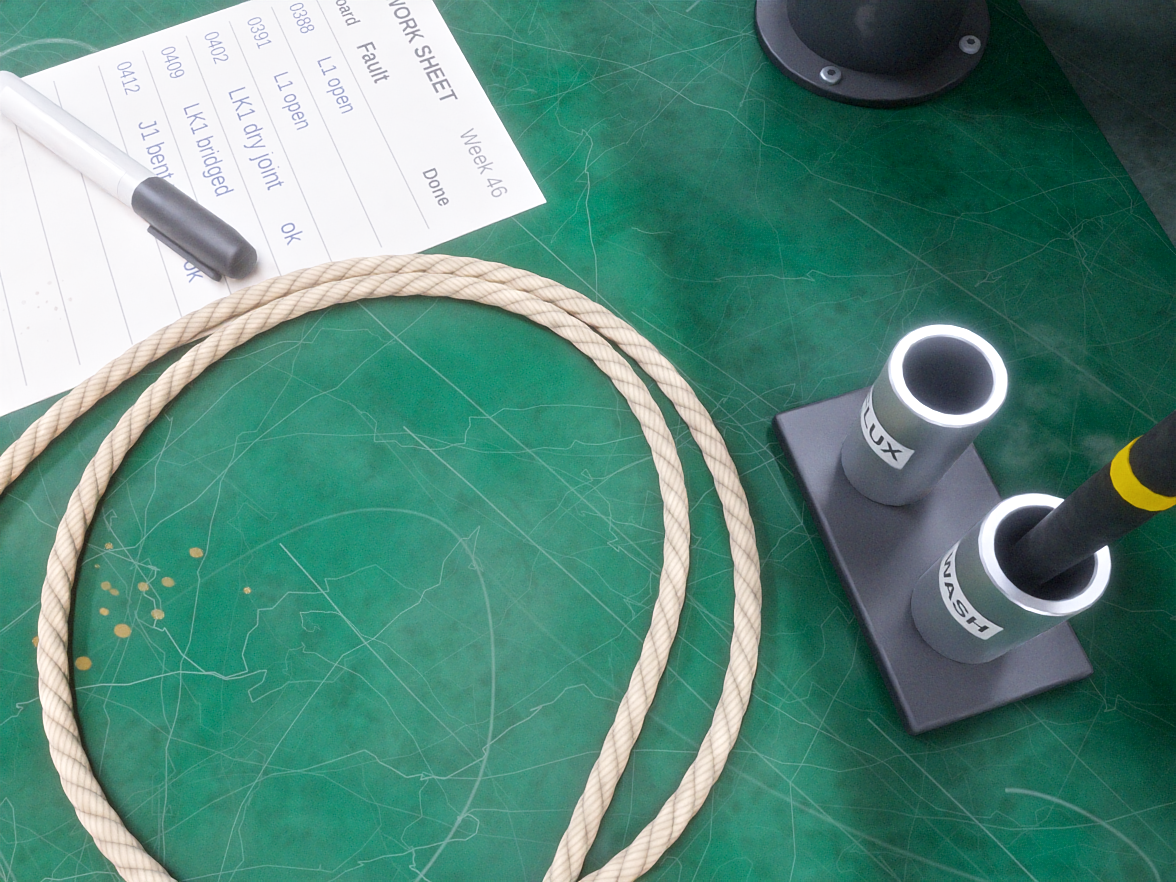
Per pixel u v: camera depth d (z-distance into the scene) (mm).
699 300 310
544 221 326
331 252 322
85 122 351
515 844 242
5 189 339
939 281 310
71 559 272
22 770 253
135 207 318
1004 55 351
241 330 303
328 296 307
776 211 324
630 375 290
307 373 303
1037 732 249
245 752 254
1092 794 243
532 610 268
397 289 309
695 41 359
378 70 358
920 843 239
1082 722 250
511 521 279
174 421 297
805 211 324
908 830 240
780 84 349
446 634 265
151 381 303
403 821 245
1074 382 293
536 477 285
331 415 296
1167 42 354
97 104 355
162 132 348
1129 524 172
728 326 305
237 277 311
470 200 330
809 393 294
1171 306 303
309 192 334
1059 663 249
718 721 246
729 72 352
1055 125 336
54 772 253
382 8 372
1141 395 290
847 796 244
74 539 274
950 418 221
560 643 263
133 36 370
